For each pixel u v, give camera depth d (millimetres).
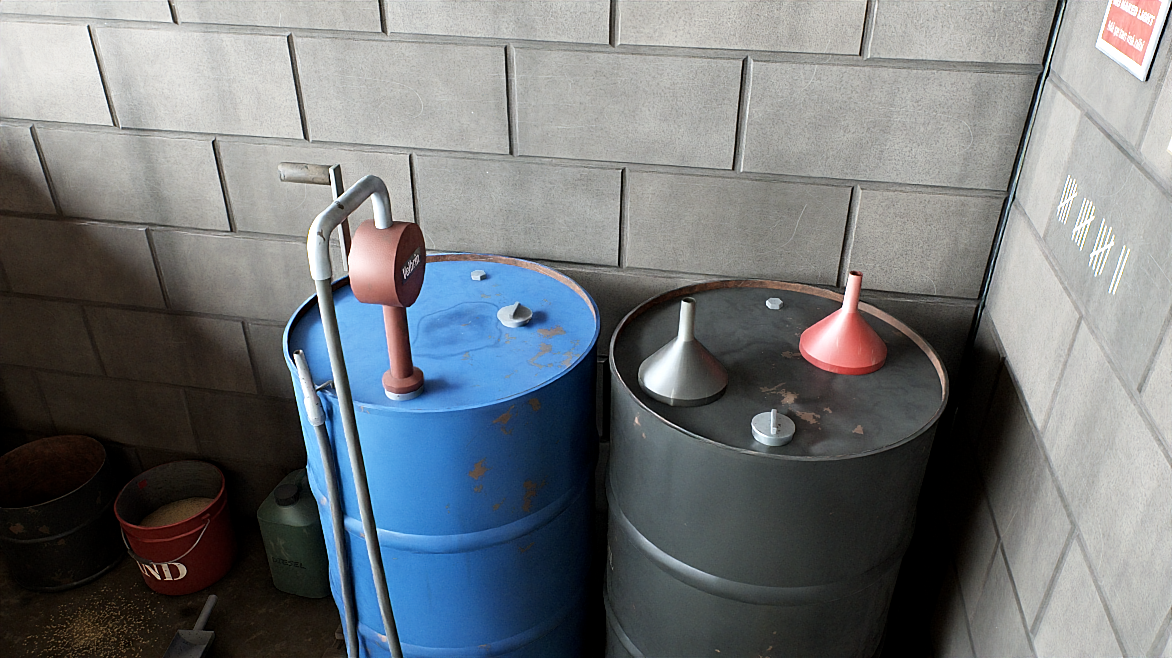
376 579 1372
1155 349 1046
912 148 1646
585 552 1767
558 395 1471
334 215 1106
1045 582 1300
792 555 1367
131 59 1864
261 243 2040
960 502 1789
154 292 2176
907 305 1808
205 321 2191
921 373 1491
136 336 2261
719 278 1864
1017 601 1414
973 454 1739
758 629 1458
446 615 1602
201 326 2202
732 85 1650
